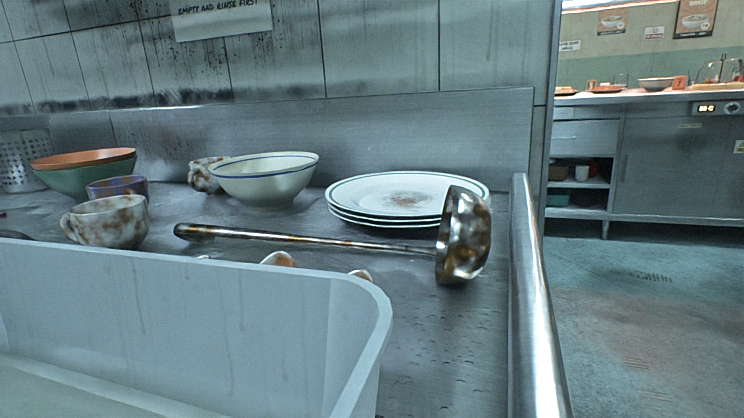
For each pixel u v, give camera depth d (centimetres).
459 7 57.8
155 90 82.0
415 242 44.7
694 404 124.9
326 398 17.6
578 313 175.9
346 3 63.2
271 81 72.1
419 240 45.2
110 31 81.4
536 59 56.4
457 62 60.2
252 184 54.5
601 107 224.8
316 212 57.9
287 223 54.0
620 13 470.5
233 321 18.6
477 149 60.9
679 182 223.0
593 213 243.2
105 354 22.3
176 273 19.3
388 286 35.4
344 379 16.9
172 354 20.5
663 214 230.5
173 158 83.1
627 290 191.4
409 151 64.8
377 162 67.3
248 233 44.3
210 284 18.7
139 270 20.1
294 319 17.4
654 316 170.1
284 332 17.7
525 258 31.2
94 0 80.5
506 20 56.2
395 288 35.0
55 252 22.1
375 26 62.8
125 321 21.2
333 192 54.3
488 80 59.4
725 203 220.0
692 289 188.5
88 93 88.9
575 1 230.5
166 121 80.7
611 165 234.7
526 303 25.1
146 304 20.4
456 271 31.5
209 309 19.0
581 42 493.0
